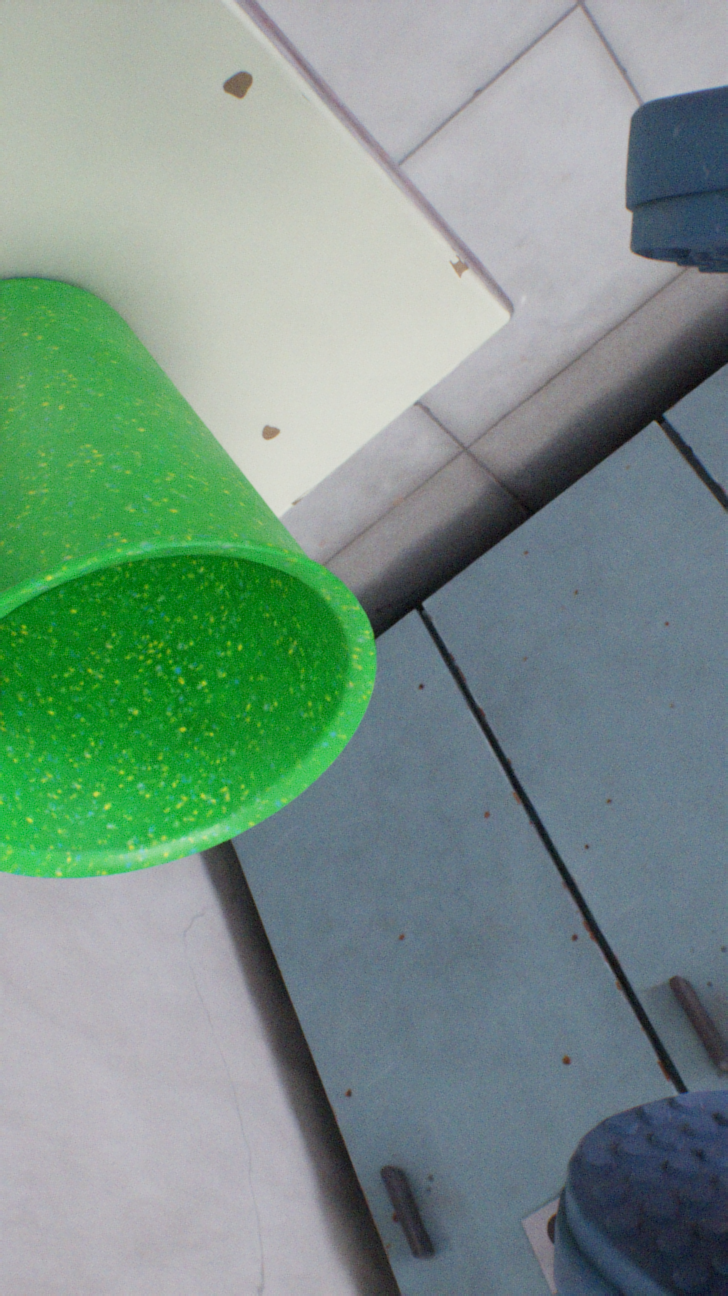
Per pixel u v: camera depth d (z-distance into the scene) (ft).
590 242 4.341
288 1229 3.978
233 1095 4.186
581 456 5.035
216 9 0.874
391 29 3.605
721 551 4.197
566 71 3.876
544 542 4.571
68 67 0.867
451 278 1.090
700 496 4.309
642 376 4.850
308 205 0.998
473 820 4.325
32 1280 3.072
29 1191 3.238
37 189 0.918
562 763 4.227
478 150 3.959
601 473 4.548
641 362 4.799
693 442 4.397
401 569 5.132
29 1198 3.223
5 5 0.828
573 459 5.031
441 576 5.240
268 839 4.745
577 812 4.138
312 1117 4.476
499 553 4.656
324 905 4.516
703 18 3.908
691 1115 0.457
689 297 4.658
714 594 4.156
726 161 0.317
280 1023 4.695
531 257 4.302
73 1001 3.837
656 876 3.927
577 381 4.756
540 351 4.597
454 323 1.124
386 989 4.272
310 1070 4.658
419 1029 4.159
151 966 4.270
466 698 4.543
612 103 4.004
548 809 4.195
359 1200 4.388
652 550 4.332
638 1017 3.821
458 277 1.092
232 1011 4.491
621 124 4.066
